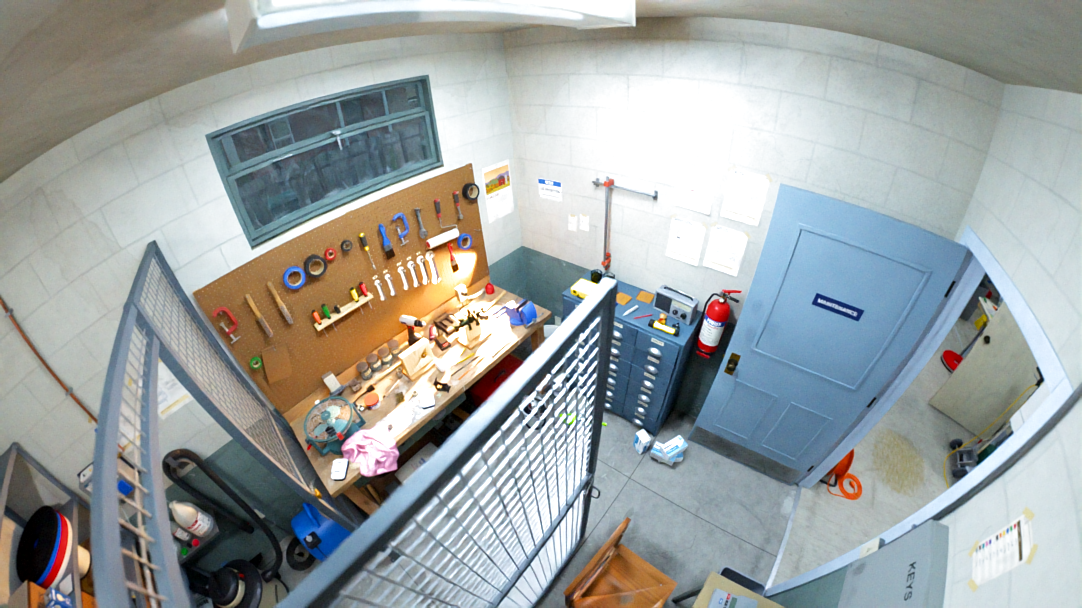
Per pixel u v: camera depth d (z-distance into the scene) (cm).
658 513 206.2
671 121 166.9
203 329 121.8
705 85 145.2
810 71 110.3
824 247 126.8
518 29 188.4
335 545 168.8
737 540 181.3
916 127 89.6
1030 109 39.4
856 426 153.7
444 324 236.5
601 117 191.9
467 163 222.3
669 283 221.9
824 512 180.8
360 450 157.8
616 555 152.8
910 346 114.2
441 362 208.6
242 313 137.7
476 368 209.1
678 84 153.4
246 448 93.3
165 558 23.7
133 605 63.7
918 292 103.3
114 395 33.2
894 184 107.4
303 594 27.6
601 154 205.8
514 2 67.0
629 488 223.8
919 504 158.1
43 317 58.3
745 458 219.5
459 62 185.4
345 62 136.2
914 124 89.7
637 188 202.3
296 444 175.2
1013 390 142.2
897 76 85.5
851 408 148.7
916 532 54.6
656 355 206.4
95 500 18.6
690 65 144.1
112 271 83.4
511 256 294.0
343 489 147.2
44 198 51.0
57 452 62.9
